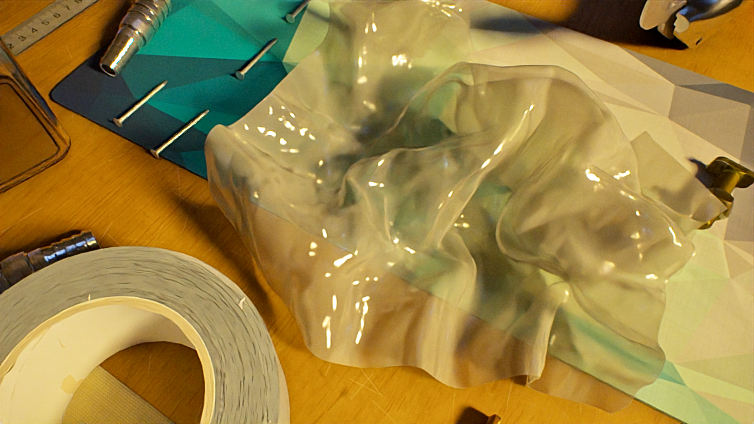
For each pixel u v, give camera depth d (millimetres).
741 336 234
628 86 312
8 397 181
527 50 327
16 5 354
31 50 332
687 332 235
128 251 202
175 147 289
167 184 280
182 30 337
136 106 299
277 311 243
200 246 261
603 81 314
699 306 241
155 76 316
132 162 287
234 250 260
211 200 274
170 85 312
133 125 296
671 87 311
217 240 262
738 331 235
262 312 243
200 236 264
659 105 304
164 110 302
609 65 321
